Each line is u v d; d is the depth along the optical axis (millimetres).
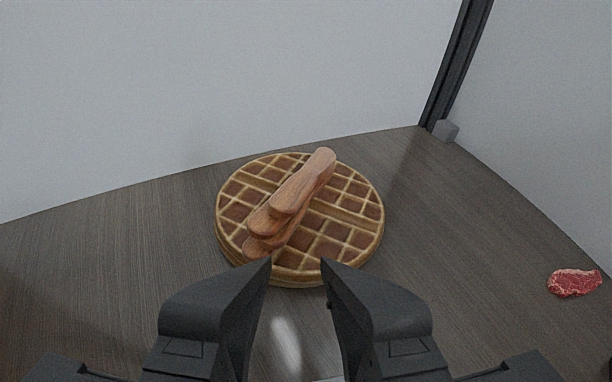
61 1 123
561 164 299
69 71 165
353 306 81
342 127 411
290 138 375
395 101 427
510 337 189
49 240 204
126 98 216
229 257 221
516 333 192
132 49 188
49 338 136
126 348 152
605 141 230
